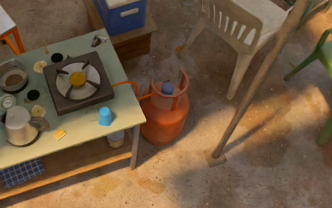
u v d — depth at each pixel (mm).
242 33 2347
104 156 2436
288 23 1447
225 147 2675
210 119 2771
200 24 2668
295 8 1386
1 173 2402
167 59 3008
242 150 2656
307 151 2615
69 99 1963
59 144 1954
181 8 3206
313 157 2594
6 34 2479
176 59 3002
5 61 2192
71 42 2210
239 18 2222
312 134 2662
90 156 2443
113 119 1988
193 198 2546
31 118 1859
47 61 2169
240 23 2258
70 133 1974
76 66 2046
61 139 1964
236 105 2800
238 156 2640
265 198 2507
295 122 2709
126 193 2597
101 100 1989
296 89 2815
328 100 2759
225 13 2288
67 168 2422
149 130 2515
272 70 2897
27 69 2157
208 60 2976
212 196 2542
